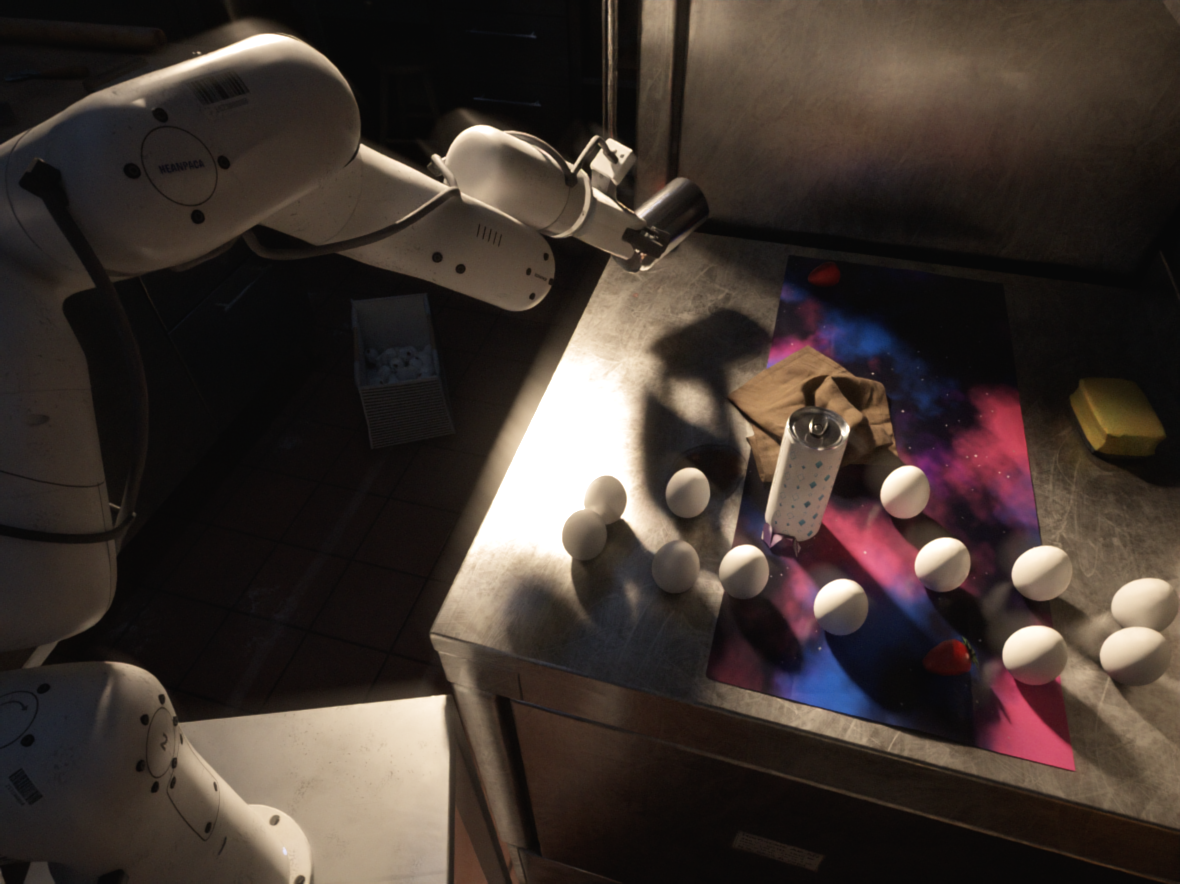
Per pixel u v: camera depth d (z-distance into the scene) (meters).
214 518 1.945
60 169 0.352
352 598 1.768
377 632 1.704
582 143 2.682
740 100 1.017
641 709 0.674
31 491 0.369
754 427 0.850
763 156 1.060
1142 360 0.920
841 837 0.740
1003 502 0.774
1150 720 0.616
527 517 0.776
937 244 1.077
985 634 0.672
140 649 1.689
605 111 1.126
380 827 0.630
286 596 1.776
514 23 2.452
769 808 0.740
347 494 1.988
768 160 1.062
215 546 1.881
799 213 1.103
